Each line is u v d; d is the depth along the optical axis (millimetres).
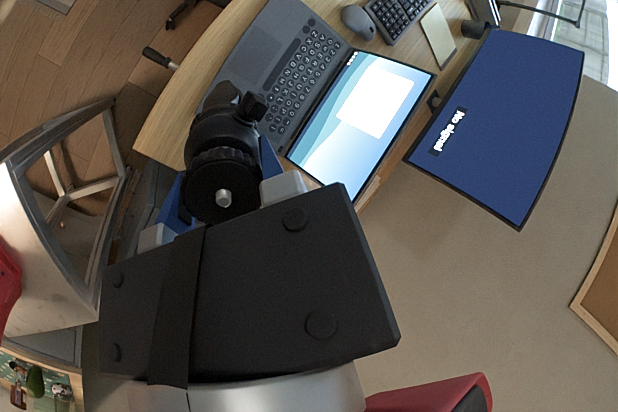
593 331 249
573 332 293
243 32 391
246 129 114
